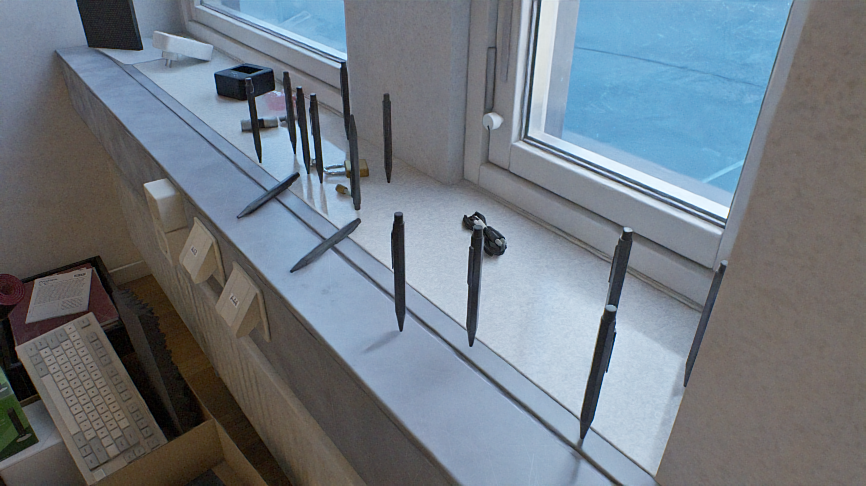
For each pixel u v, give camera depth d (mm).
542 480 446
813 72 275
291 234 746
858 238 282
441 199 832
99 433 1096
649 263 659
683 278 630
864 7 250
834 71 268
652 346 576
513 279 669
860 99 263
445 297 639
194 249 810
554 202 747
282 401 865
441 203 822
